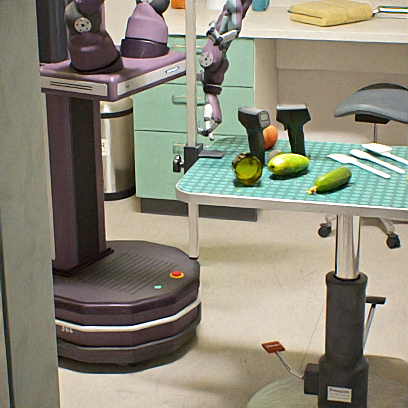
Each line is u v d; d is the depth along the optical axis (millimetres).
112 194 5332
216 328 4003
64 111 3661
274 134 3302
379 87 4882
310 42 5141
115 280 3780
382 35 4527
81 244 3868
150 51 3626
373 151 3255
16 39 1164
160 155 4976
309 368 3346
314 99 5287
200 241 4820
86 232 3883
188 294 3745
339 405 3288
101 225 3957
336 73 5219
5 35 1137
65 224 3780
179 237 4869
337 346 3246
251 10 5087
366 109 4597
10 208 1181
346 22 4718
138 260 3951
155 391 3571
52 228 3795
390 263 4558
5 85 1146
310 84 5268
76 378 3660
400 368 3697
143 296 3655
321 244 4768
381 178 3051
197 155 3256
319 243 4780
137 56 3624
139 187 5054
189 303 3789
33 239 1249
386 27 4643
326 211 2879
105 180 5309
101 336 3648
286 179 3054
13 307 1208
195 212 3337
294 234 4886
